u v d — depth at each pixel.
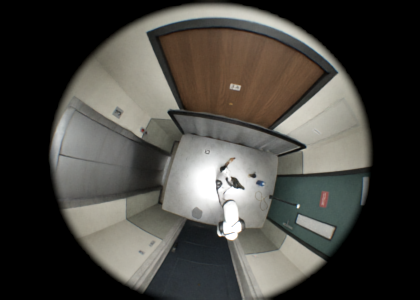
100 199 0.436
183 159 1.236
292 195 0.988
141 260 0.295
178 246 0.822
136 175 1.095
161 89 0.562
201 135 1.280
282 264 0.328
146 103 0.761
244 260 0.544
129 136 0.813
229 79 0.427
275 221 1.086
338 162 0.367
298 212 0.738
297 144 0.695
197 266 0.521
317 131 0.497
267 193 1.108
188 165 1.216
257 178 1.165
